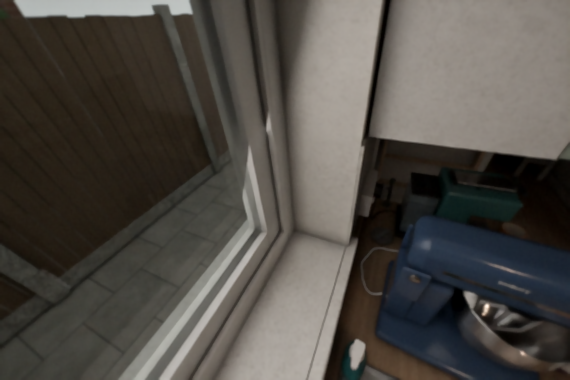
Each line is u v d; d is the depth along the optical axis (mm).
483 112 355
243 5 297
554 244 1794
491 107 347
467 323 479
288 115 449
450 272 423
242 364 418
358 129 407
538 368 410
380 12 301
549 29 278
